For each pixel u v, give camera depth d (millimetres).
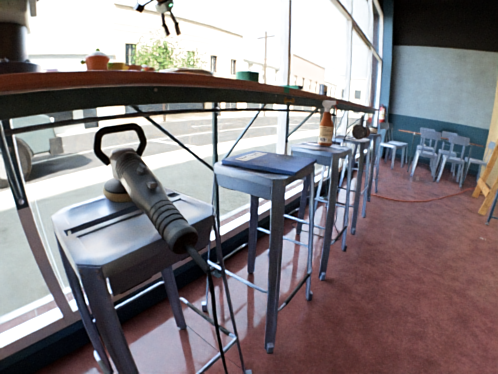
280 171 769
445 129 4292
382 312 1069
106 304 322
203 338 963
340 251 1637
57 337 731
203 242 491
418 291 1178
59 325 746
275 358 871
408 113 4755
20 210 594
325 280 1350
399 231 1881
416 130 4740
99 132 478
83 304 574
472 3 3066
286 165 815
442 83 4052
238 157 923
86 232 389
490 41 3109
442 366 713
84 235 383
